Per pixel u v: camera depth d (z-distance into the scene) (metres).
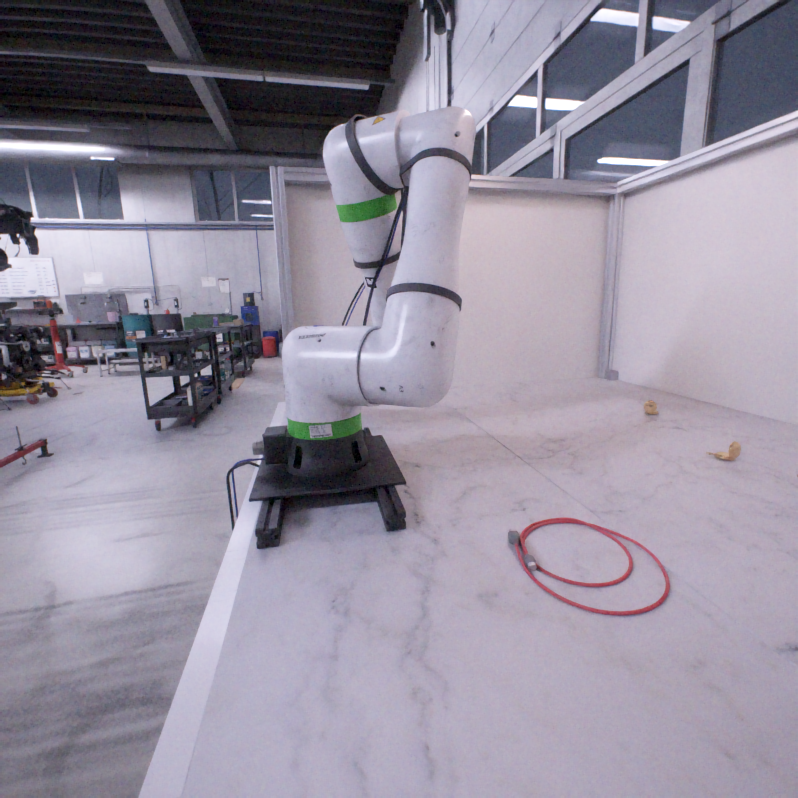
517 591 0.468
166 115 8.378
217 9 5.320
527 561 0.503
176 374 3.860
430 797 0.275
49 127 7.119
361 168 0.736
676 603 0.443
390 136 0.694
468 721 0.324
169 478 2.858
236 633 0.416
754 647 0.385
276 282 9.656
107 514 2.376
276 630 0.419
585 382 1.611
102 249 8.782
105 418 4.450
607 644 0.393
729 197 1.161
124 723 1.178
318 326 0.712
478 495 0.702
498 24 2.945
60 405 5.100
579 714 0.327
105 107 7.641
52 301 8.773
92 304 8.923
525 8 2.578
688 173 1.282
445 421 1.135
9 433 3.987
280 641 0.405
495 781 0.283
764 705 0.330
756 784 0.275
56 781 1.031
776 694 0.339
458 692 0.348
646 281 1.474
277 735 0.317
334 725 0.323
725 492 0.684
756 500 0.655
